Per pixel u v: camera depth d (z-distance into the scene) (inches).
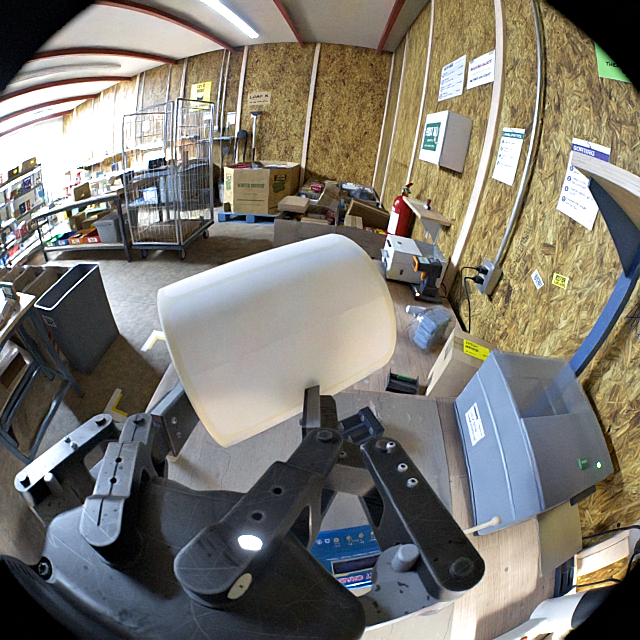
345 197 120.65
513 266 26.11
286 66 107.32
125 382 52.49
